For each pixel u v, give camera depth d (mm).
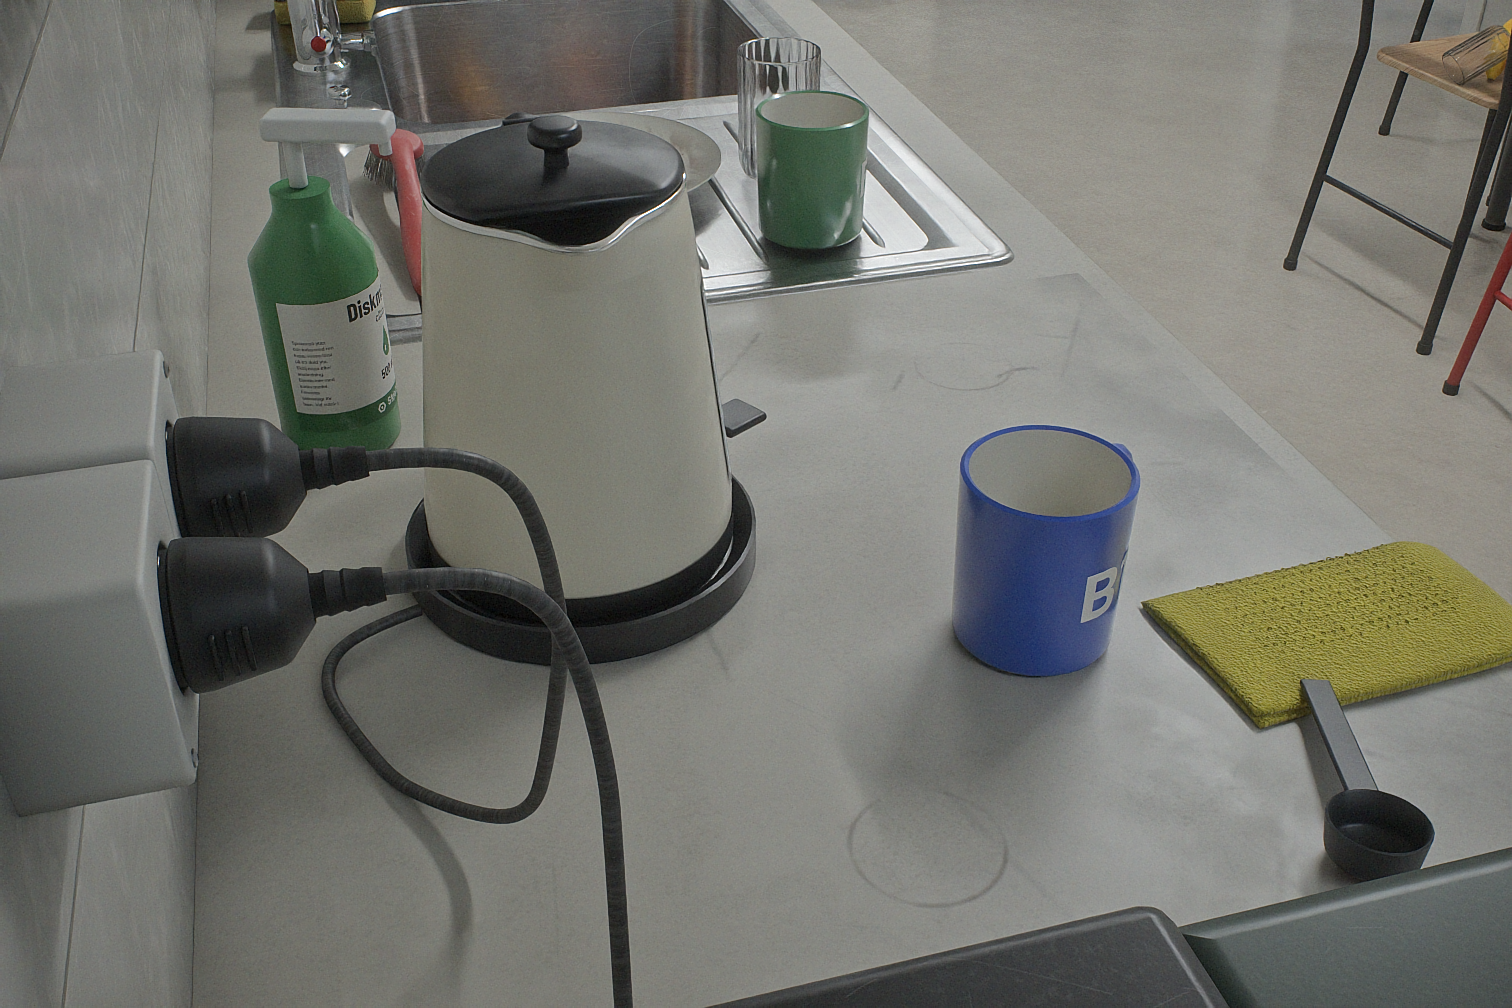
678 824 658
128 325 692
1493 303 2642
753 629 768
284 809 666
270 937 609
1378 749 694
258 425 453
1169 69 4213
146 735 384
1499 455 2580
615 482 709
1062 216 3400
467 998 584
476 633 746
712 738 702
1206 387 965
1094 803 667
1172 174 3596
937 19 4597
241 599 392
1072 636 719
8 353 456
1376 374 2809
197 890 629
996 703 721
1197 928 179
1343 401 2729
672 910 619
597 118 1319
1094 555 694
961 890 627
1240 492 867
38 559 373
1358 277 3141
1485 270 3165
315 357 850
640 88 1749
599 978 592
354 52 1512
